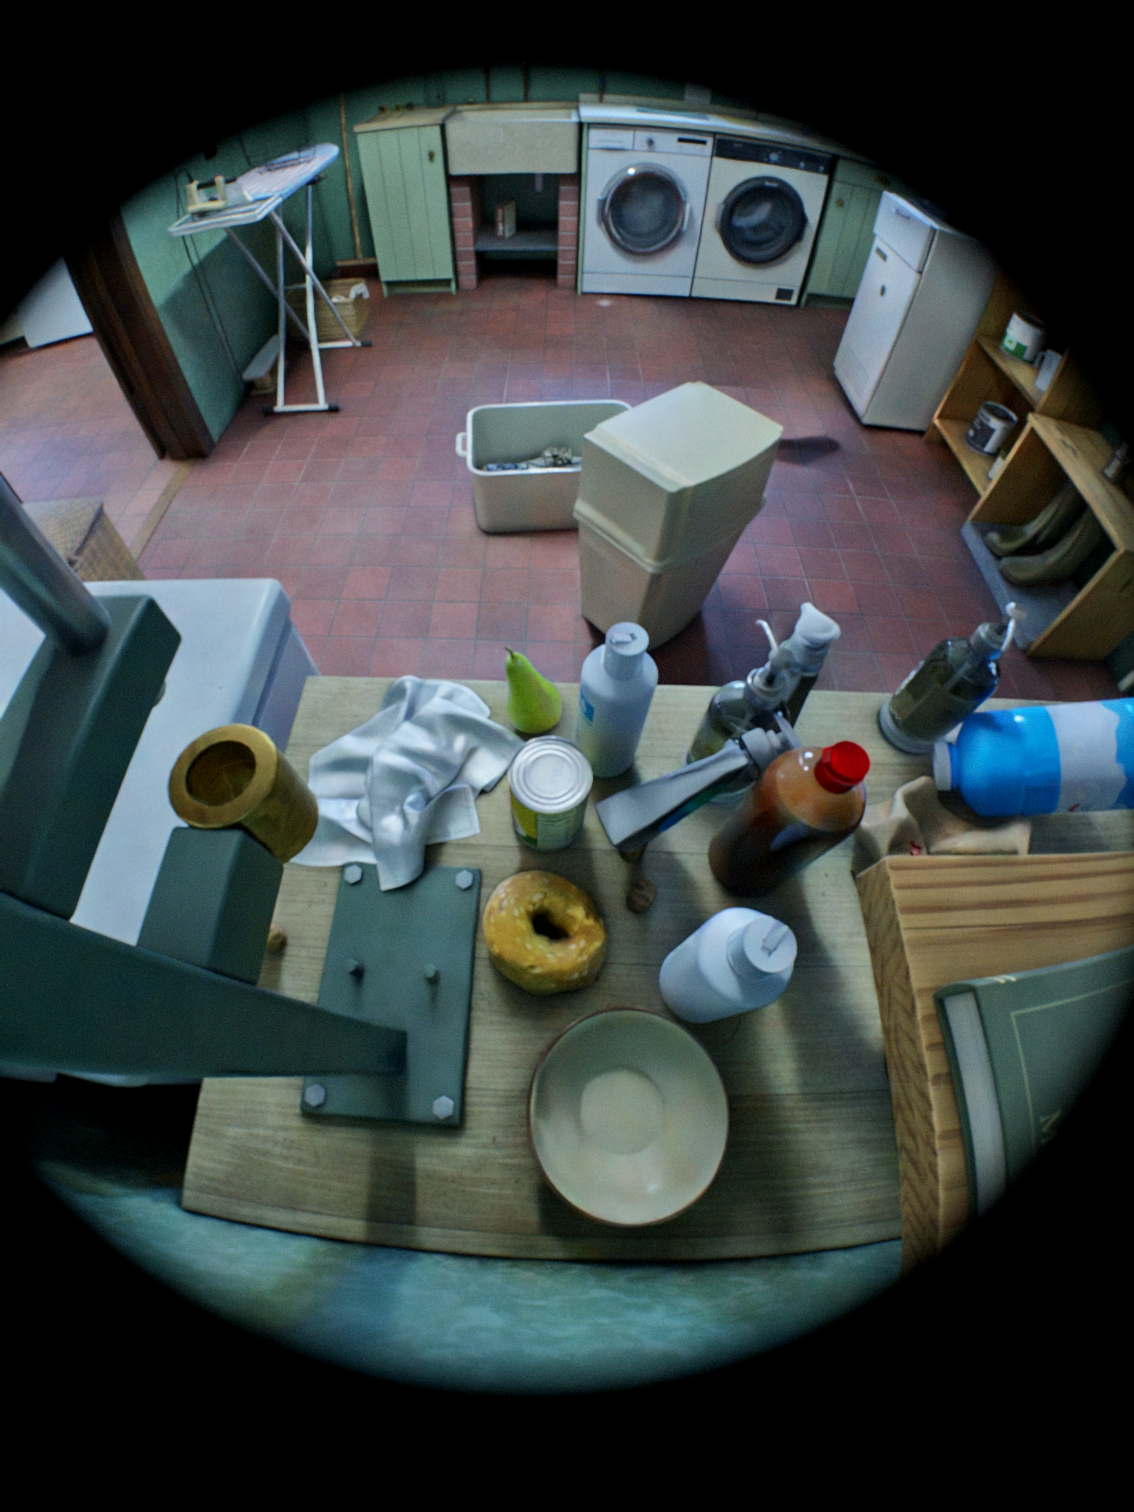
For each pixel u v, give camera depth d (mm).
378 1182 439
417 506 2052
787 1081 473
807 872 569
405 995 506
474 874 562
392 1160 448
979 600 1802
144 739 579
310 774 631
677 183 2455
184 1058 172
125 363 1891
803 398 2430
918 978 168
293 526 2013
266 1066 229
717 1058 485
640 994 515
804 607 523
